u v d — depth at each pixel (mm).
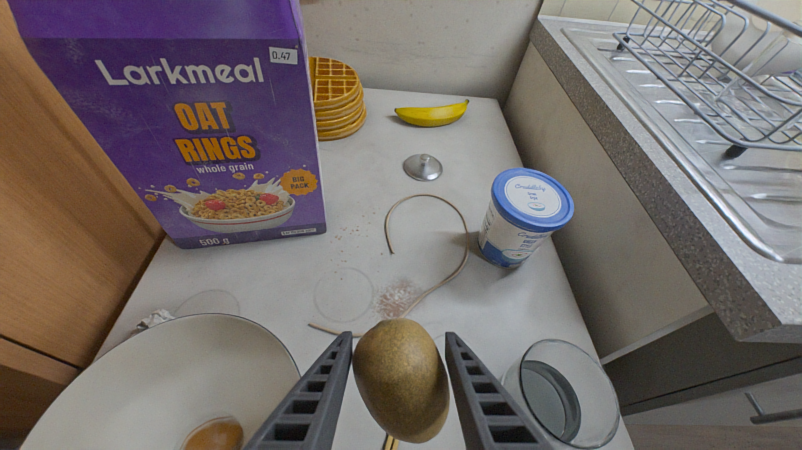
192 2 224
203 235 399
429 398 124
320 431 89
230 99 276
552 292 420
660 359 666
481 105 714
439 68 709
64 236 334
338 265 419
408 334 136
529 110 632
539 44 607
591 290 426
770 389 529
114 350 255
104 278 387
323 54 686
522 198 373
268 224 409
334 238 446
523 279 429
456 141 618
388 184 525
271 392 276
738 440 975
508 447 82
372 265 423
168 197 343
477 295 408
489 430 90
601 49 546
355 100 582
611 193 400
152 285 379
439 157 582
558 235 509
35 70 296
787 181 347
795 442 985
